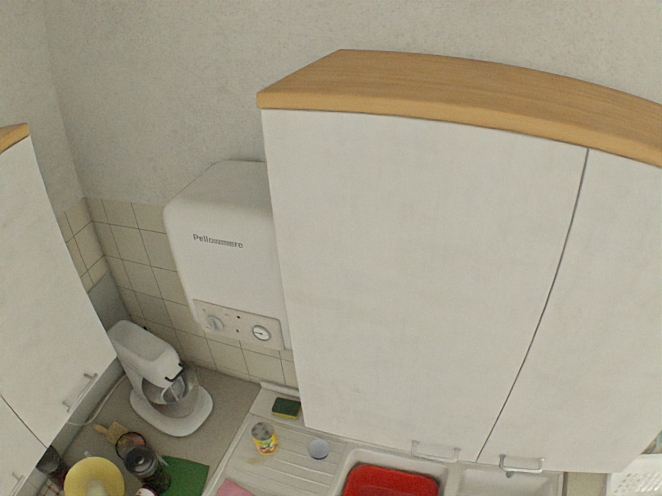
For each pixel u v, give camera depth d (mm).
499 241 525
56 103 1087
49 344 884
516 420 719
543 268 523
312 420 935
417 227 556
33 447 812
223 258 833
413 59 668
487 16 639
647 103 557
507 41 654
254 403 1504
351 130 507
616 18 529
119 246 1388
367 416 854
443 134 470
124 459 1108
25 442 786
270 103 514
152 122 1029
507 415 718
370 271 626
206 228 804
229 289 881
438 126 467
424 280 602
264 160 992
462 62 661
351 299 671
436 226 546
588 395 623
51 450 1099
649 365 539
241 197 817
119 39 900
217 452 1332
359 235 595
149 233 1288
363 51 739
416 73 572
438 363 692
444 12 664
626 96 573
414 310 641
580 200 450
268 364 1478
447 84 519
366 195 554
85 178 1249
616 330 530
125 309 1606
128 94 997
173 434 1363
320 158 544
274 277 816
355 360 755
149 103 995
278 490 1222
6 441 723
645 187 401
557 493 1083
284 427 1422
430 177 508
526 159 449
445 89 496
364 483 1380
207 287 903
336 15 734
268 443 1288
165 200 1178
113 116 1058
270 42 809
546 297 546
